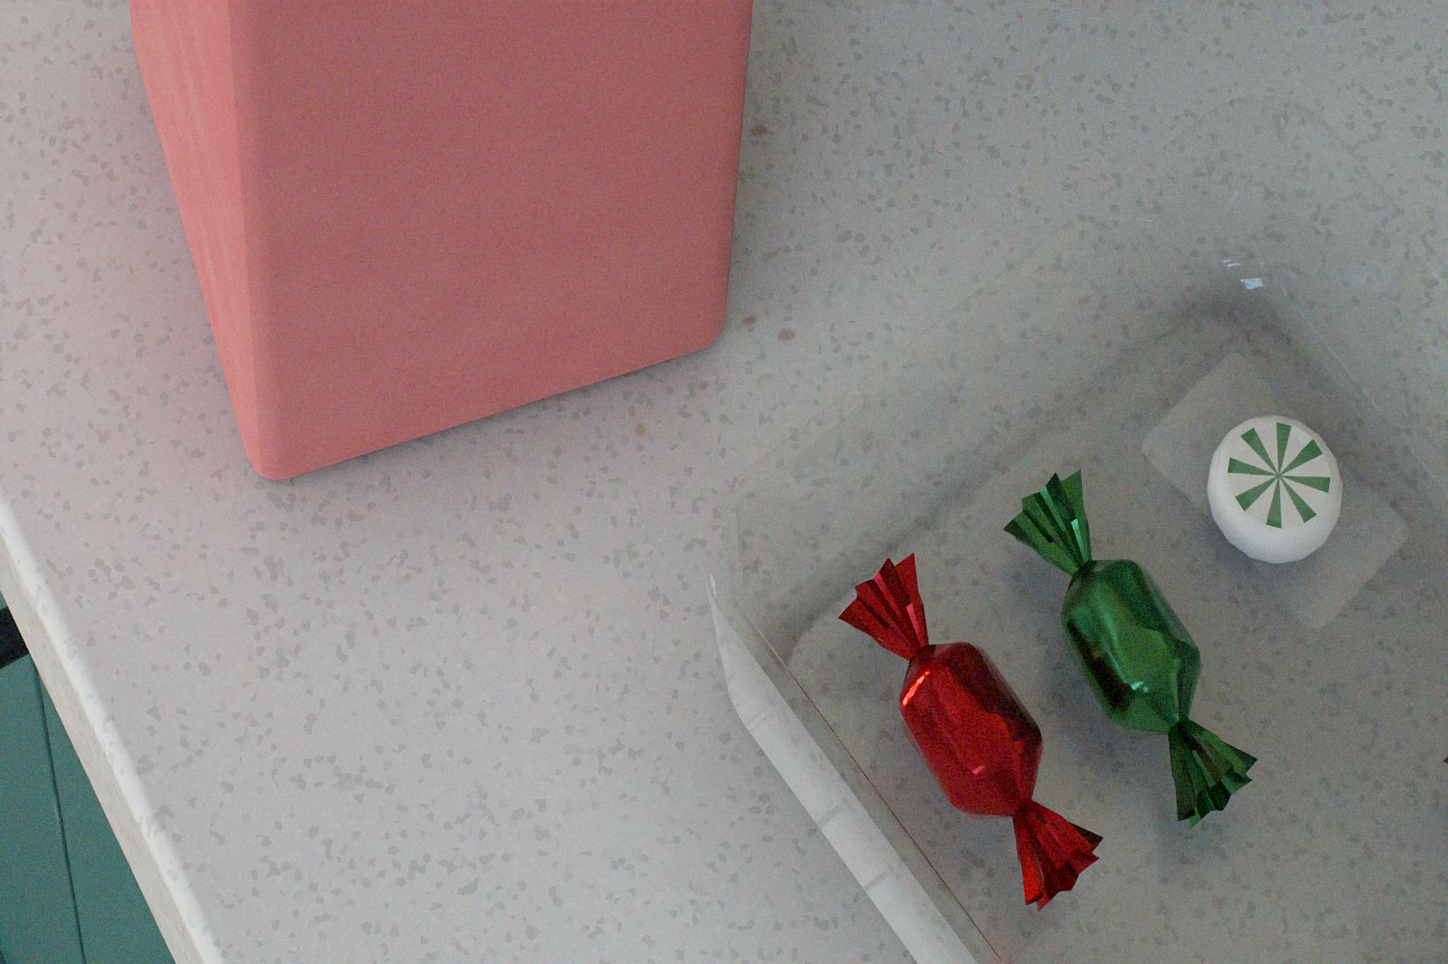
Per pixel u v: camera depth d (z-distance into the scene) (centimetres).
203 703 63.6
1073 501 64.1
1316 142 68.7
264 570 64.6
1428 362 67.1
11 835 114.5
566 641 64.3
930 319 67.0
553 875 62.7
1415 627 65.1
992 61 69.1
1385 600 65.2
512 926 62.3
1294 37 69.6
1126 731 63.1
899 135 68.4
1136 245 67.7
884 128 68.4
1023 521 64.1
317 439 64.3
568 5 57.9
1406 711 64.5
